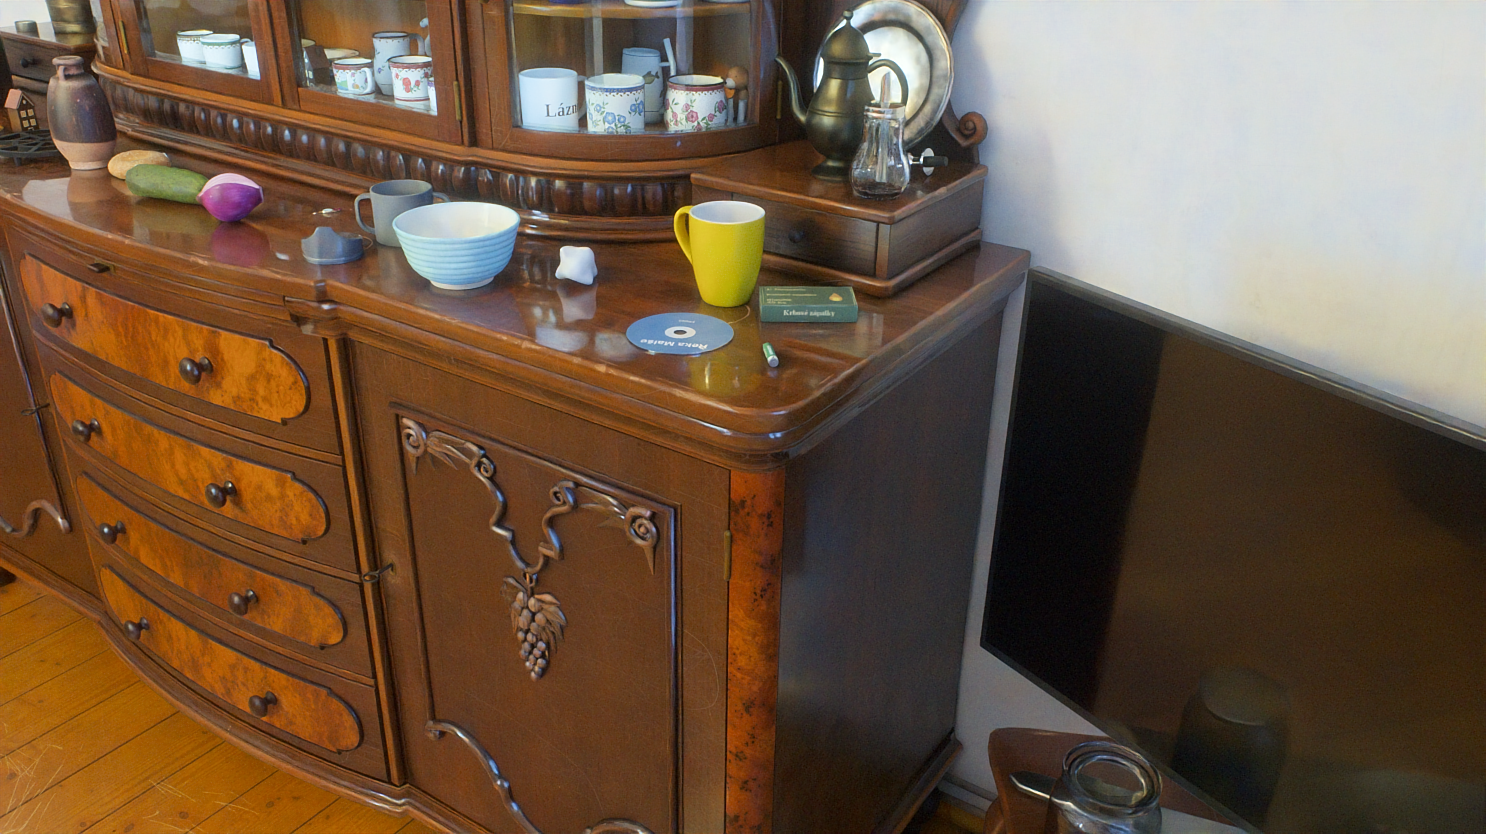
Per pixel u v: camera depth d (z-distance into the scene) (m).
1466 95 1.316
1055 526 1.393
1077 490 1.352
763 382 1.241
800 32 1.680
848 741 1.635
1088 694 1.418
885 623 1.634
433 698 1.750
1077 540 1.371
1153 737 1.352
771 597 1.329
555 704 1.583
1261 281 1.507
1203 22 1.437
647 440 1.310
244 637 1.902
